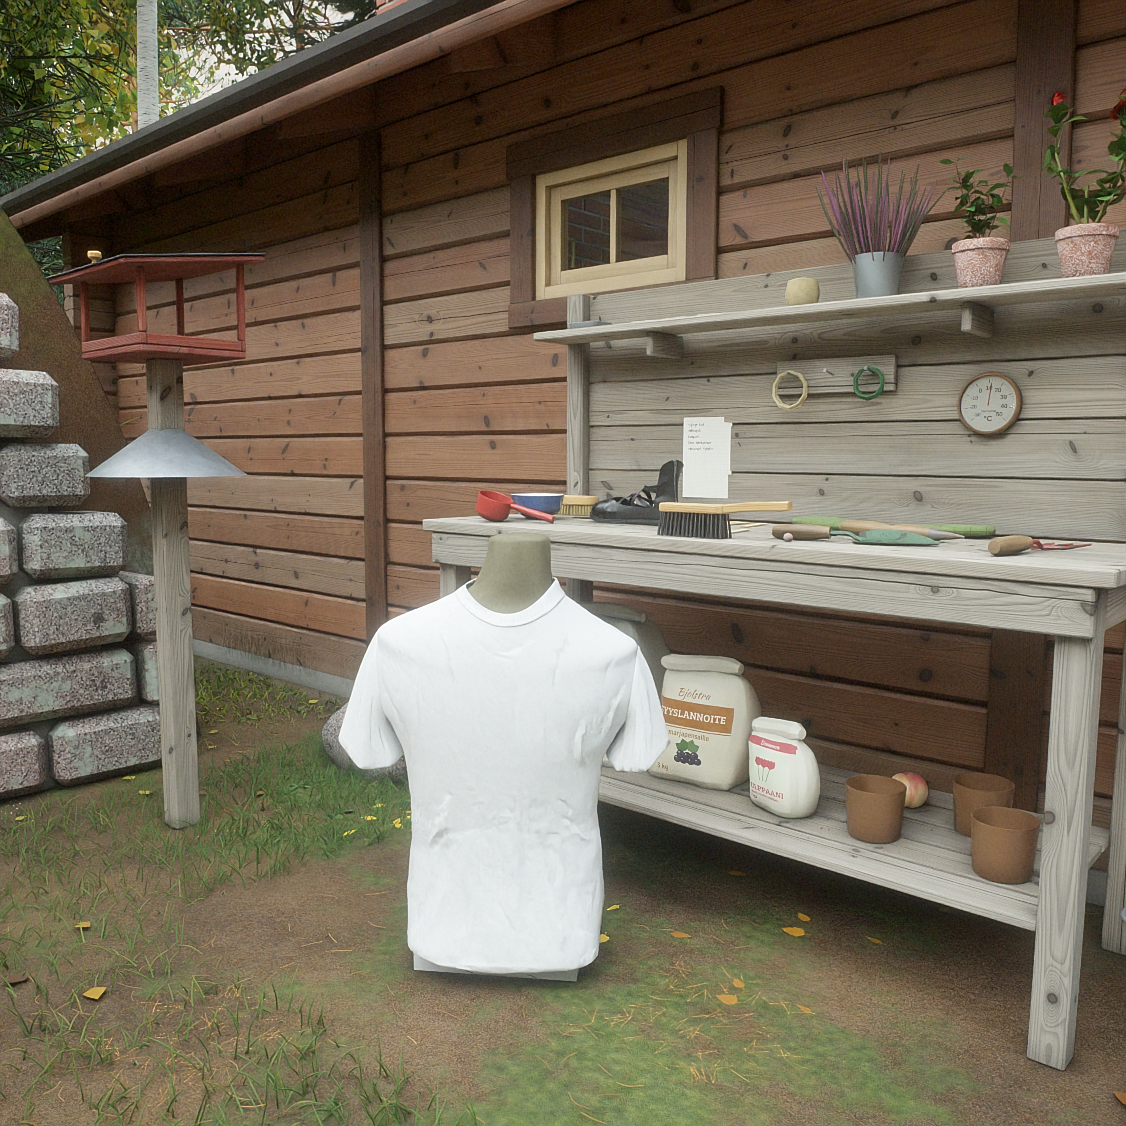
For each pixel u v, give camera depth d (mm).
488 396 3367
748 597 1894
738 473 2521
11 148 14651
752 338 2459
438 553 2488
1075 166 2107
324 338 3969
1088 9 2063
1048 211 2133
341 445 3948
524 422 3264
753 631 2741
